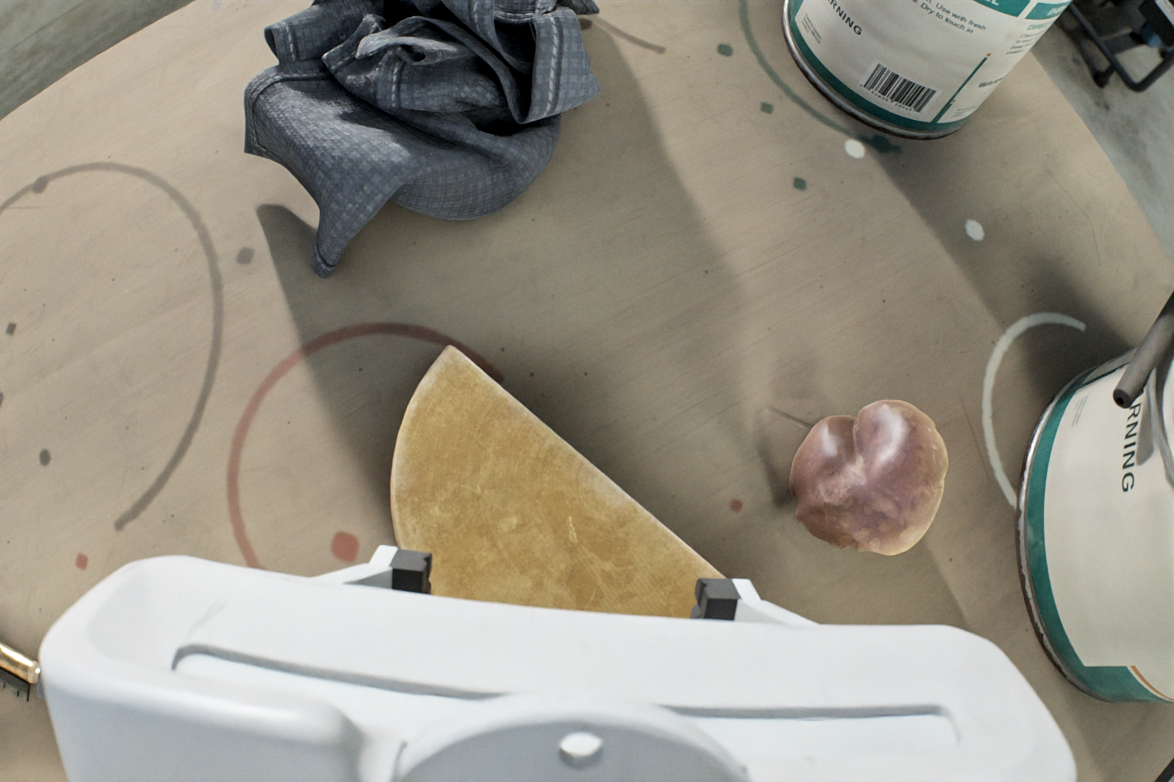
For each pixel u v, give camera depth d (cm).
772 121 32.5
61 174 27.5
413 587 19.8
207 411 26.2
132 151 28.3
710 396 28.9
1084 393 28.1
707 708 13.3
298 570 25.4
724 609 20.3
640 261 29.9
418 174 25.2
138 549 24.6
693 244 30.4
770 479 28.4
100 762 9.3
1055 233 33.6
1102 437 24.9
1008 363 31.2
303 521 25.8
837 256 31.2
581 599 23.6
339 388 27.1
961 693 14.0
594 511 24.3
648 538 24.3
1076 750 27.3
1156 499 21.0
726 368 29.3
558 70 25.5
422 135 27.3
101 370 25.9
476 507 24.0
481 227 29.4
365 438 26.8
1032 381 31.2
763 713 13.4
